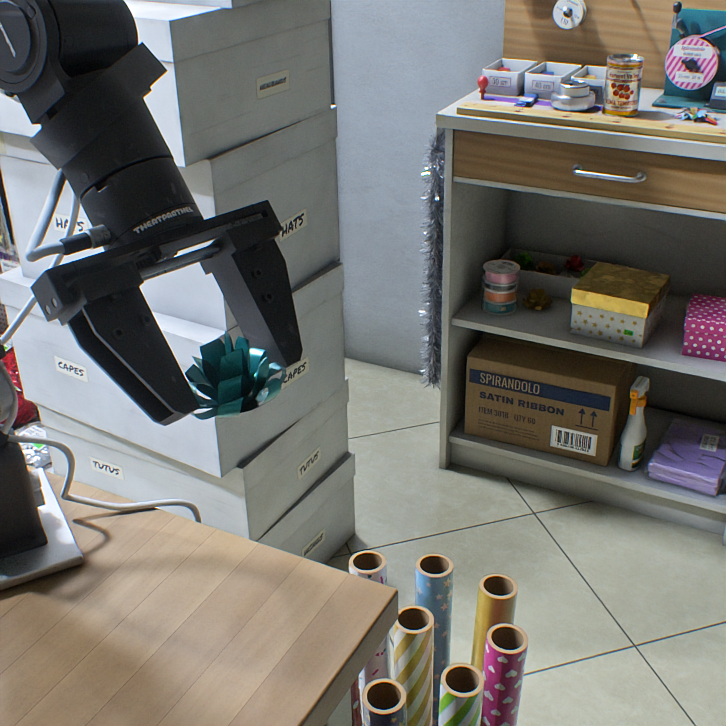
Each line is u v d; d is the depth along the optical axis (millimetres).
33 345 1945
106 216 528
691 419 2504
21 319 795
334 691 713
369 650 759
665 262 2371
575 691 1855
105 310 507
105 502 880
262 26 1573
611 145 1911
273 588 793
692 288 2368
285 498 1980
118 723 677
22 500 822
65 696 699
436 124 2064
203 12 1454
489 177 2090
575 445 2339
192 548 839
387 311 2874
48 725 677
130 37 564
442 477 2466
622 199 1979
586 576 2134
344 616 763
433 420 2700
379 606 772
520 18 2271
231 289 574
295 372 1897
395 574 2153
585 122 1928
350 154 2701
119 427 1897
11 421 810
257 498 1884
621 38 2187
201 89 1495
